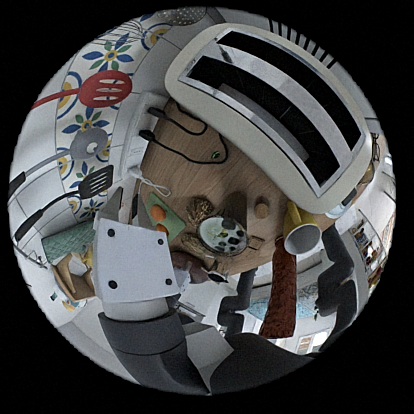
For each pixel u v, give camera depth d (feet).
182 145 1.042
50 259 0.344
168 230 1.672
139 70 0.389
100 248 0.191
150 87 0.598
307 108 0.166
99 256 0.179
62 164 0.407
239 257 1.371
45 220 0.375
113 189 1.206
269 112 0.406
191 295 5.414
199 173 1.102
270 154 0.282
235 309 1.465
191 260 1.622
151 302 0.204
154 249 0.315
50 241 0.357
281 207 0.904
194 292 5.623
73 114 0.271
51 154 0.272
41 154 0.183
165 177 1.294
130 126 0.763
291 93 0.167
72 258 0.948
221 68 0.246
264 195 0.933
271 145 0.270
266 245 1.131
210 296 5.867
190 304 4.927
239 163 0.912
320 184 0.246
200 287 6.011
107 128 0.605
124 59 0.227
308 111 0.169
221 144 0.901
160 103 0.739
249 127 0.273
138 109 0.663
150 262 0.279
